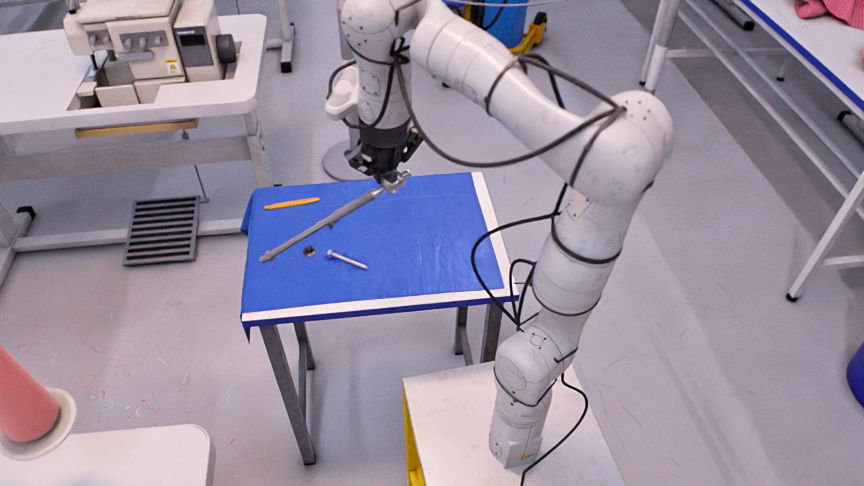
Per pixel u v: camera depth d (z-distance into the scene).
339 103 0.819
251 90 1.639
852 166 2.382
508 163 0.607
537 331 0.918
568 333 0.876
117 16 1.552
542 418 1.004
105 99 1.676
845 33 2.012
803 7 2.092
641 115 0.579
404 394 1.233
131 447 0.918
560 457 1.124
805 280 2.061
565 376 1.248
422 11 0.683
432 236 1.340
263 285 1.232
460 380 1.237
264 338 1.259
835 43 1.951
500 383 0.961
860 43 1.963
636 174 0.563
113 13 1.551
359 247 1.312
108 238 2.247
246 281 1.239
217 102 1.596
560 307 0.769
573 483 1.088
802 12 2.085
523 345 0.898
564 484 1.087
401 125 0.834
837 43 1.952
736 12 3.780
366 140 0.864
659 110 0.592
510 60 0.611
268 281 1.240
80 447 0.914
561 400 1.209
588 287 0.733
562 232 0.725
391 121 0.816
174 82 1.684
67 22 1.563
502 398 0.982
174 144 2.073
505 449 1.072
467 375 1.246
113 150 2.052
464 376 1.244
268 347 1.283
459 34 0.634
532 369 0.882
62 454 0.904
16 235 2.243
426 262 1.286
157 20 1.568
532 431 1.020
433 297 1.220
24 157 2.014
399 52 0.708
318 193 1.433
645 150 0.564
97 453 0.908
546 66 0.596
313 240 1.324
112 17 1.551
